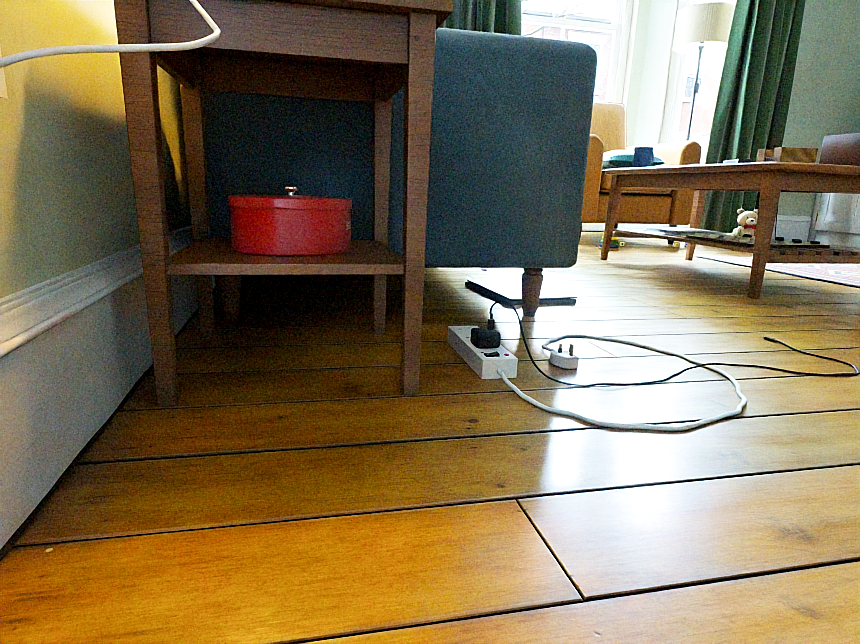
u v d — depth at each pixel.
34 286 0.556
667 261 2.612
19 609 0.393
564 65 1.173
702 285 1.941
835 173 1.672
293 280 1.759
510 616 0.403
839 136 1.807
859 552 0.490
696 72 3.751
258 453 0.633
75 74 0.671
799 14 3.441
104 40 0.774
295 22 0.673
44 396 0.527
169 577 0.431
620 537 0.500
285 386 0.843
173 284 1.067
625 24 4.143
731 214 3.699
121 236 0.831
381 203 1.089
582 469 0.622
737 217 3.698
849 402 0.857
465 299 1.552
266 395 0.805
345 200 0.868
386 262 0.797
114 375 0.724
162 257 0.702
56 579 0.424
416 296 0.790
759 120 3.590
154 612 0.395
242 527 0.496
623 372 0.964
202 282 1.055
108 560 0.447
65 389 0.574
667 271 2.269
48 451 0.533
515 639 0.383
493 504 0.546
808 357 1.095
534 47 1.155
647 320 1.370
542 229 1.257
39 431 0.516
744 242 1.862
